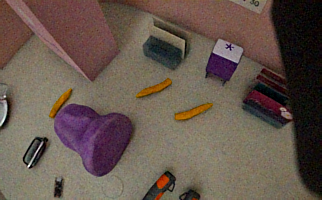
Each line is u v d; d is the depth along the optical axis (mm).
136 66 352
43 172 279
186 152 282
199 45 363
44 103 333
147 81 337
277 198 240
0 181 273
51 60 375
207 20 330
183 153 282
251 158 270
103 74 350
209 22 331
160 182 241
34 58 383
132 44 374
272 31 262
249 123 293
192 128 297
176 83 332
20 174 278
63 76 355
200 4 307
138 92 329
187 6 328
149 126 303
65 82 349
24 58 386
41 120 319
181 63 348
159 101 320
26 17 237
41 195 263
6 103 325
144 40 377
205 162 274
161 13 389
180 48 321
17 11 256
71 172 278
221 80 328
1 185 270
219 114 303
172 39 312
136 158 283
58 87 346
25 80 360
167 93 325
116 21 406
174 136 294
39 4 178
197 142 287
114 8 425
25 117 324
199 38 370
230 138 286
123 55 365
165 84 321
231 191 252
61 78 354
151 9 396
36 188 268
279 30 53
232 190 253
